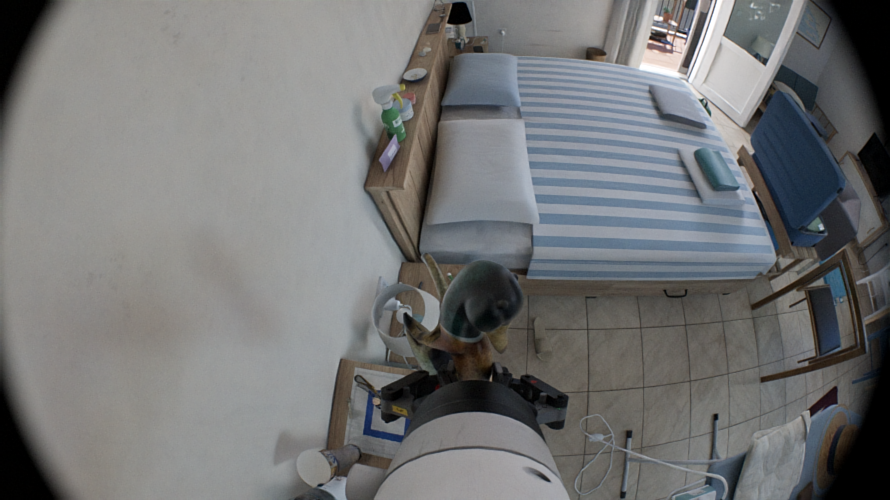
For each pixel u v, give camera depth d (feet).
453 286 0.705
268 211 1.426
